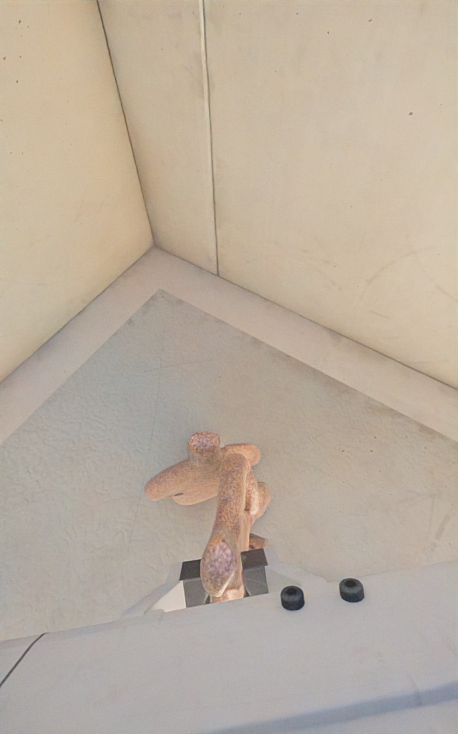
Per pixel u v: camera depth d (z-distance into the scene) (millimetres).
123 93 291
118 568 249
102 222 343
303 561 251
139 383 325
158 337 352
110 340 350
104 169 317
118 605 238
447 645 72
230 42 219
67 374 332
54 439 298
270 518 265
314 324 361
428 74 180
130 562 251
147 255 414
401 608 84
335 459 288
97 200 326
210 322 361
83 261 345
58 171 282
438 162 205
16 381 328
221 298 380
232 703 66
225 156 280
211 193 317
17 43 221
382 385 325
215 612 92
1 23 210
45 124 257
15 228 274
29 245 290
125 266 399
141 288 387
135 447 294
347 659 72
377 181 231
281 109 231
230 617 90
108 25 255
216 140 274
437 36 168
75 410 311
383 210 242
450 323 277
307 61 204
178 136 291
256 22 204
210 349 344
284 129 240
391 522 264
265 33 206
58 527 263
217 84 243
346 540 258
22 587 243
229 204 314
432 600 85
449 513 267
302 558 252
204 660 77
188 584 128
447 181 209
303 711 63
